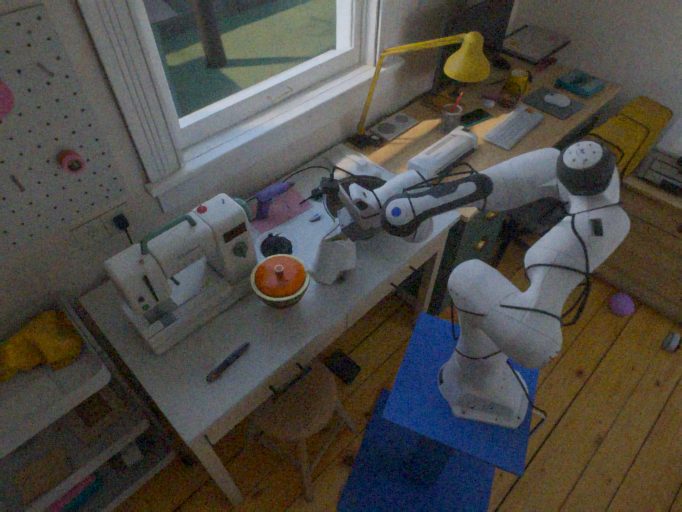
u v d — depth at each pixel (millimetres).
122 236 1385
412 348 1235
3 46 905
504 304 864
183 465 1769
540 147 1867
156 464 1568
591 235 848
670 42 1976
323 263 1269
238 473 1749
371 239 1513
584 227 856
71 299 1378
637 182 1943
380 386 1979
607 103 2211
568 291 865
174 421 1117
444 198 1013
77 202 1197
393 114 2081
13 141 1010
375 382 1991
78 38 1010
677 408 1912
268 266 1282
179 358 1229
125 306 1246
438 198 1016
